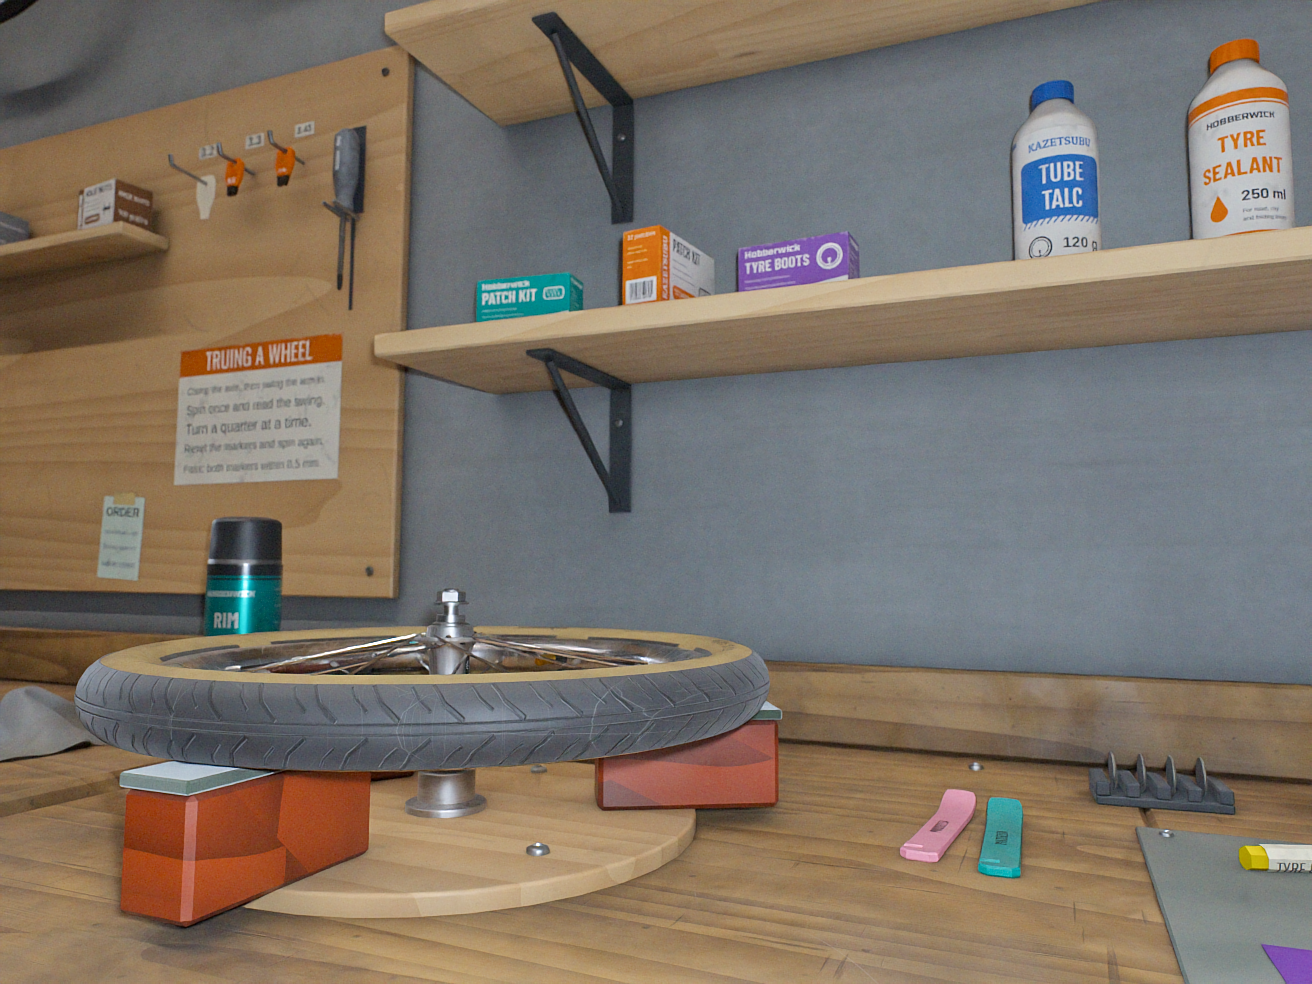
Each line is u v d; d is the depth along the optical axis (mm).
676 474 918
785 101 905
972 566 803
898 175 856
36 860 485
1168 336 740
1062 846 520
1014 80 823
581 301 881
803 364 848
